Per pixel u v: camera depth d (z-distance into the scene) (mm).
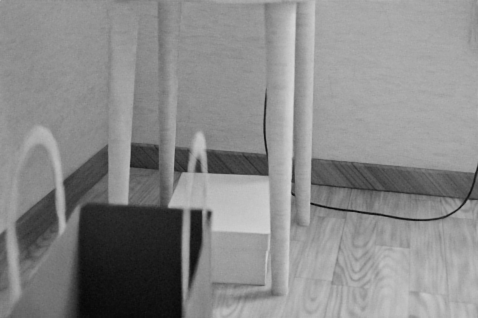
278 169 972
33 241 1165
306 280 1073
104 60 1422
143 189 1386
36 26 1138
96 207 667
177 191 1159
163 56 1181
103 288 694
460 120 1334
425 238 1209
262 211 1093
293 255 1147
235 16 1359
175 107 1224
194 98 1429
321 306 1006
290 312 991
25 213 1152
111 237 675
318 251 1161
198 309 579
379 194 1383
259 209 1100
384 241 1197
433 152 1365
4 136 1074
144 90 1445
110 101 995
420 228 1245
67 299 632
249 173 1441
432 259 1140
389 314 988
